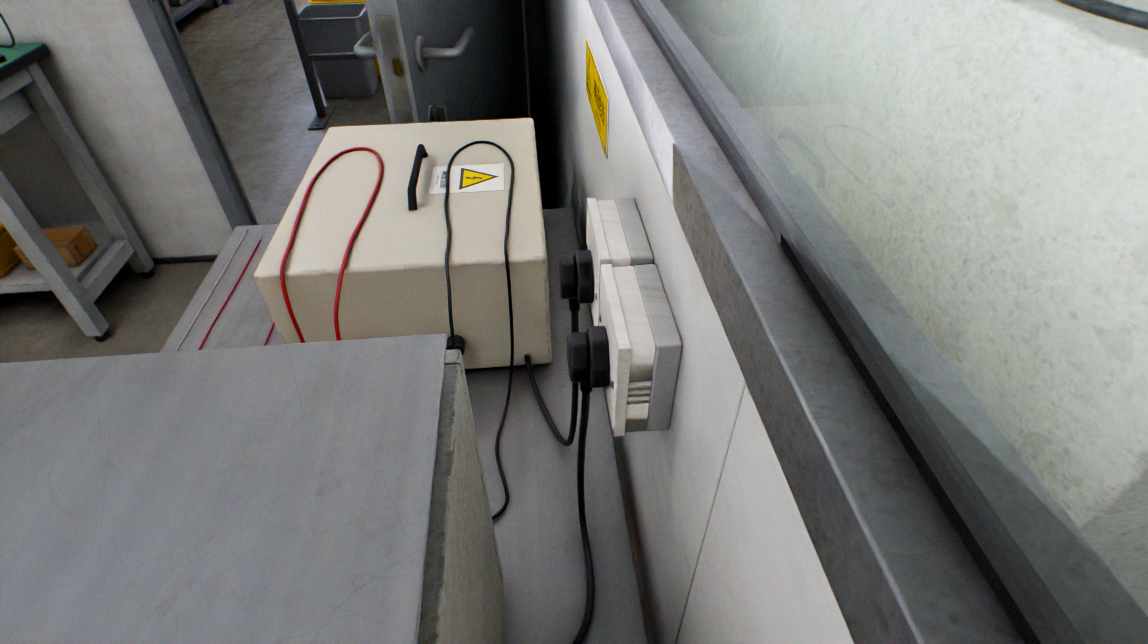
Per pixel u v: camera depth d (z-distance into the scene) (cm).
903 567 15.3
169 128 193.9
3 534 24.0
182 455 26.8
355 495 25.2
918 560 15.4
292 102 344.5
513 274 63.3
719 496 30.9
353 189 73.4
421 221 67.7
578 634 49.8
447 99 108.3
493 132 85.2
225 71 384.0
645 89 40.5
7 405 29.1
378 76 373.7
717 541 31.8
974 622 14.3
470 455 35.3
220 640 20.9
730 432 28.5
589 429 66.7
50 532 24.0
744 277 24.4
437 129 86.2
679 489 40.1
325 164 77.5
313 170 77.1
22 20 170.3
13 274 191.1
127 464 26.5
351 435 27.5
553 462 63.5
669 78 41.3
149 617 21.5
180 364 31.1
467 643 29.2
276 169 283.2
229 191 208.7
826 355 21.0
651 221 43.4
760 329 22.6
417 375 30.3
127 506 24.9
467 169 76.9
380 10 83.4
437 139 83.7
